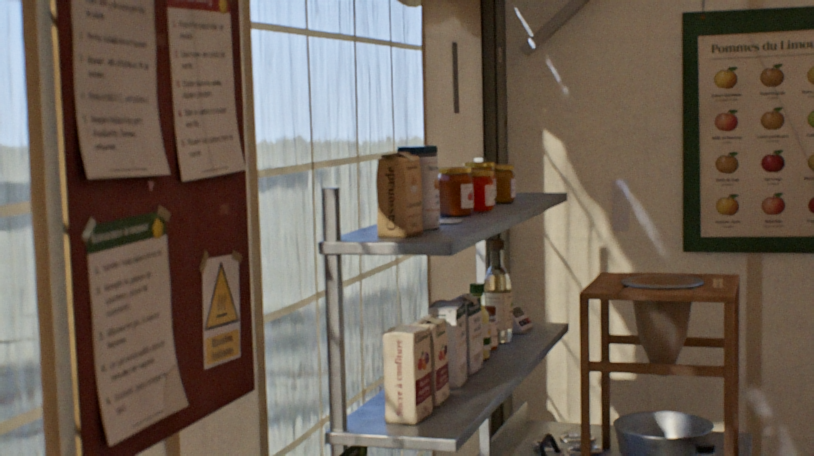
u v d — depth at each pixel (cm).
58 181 154.0
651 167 361.9
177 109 178.4
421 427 204.6
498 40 360.2
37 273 149.5
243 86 204.8
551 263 374.6
